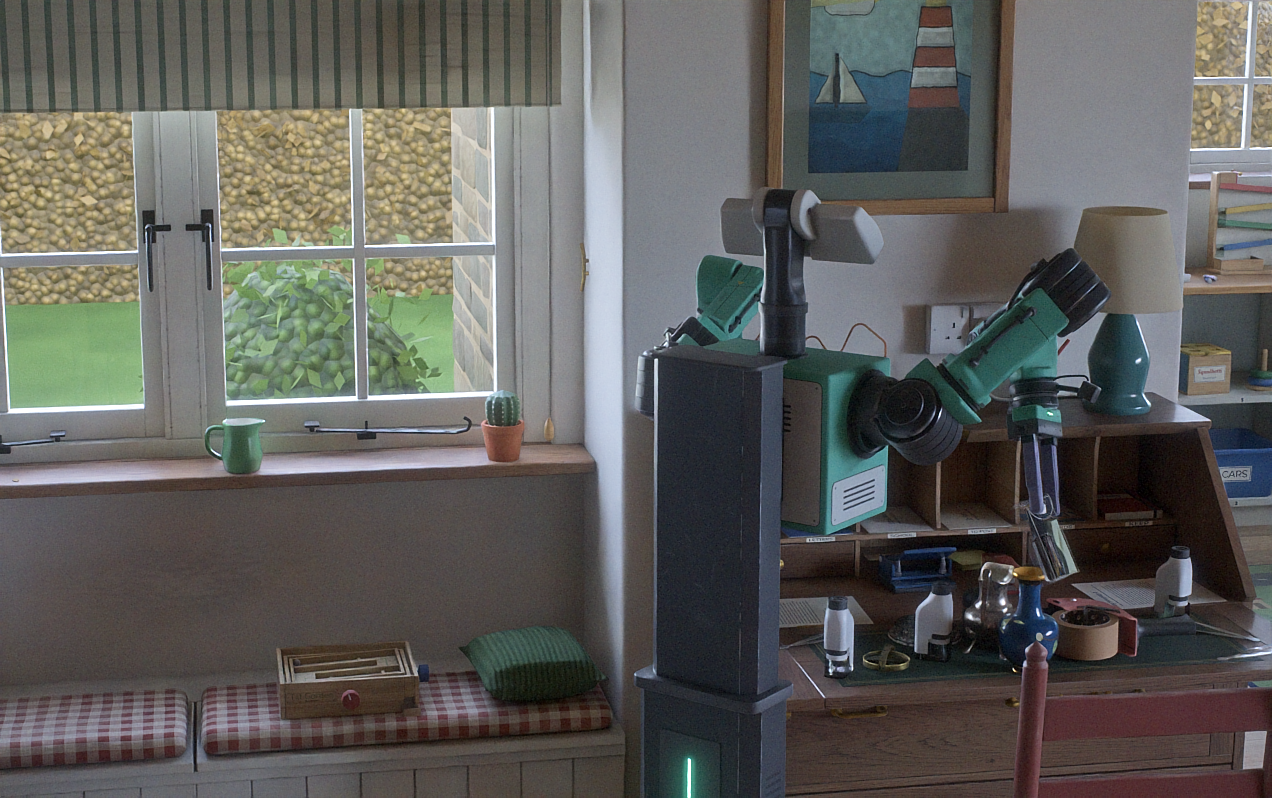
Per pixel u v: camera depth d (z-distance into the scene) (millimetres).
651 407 3075
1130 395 3841
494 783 3905
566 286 4215
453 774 3887
